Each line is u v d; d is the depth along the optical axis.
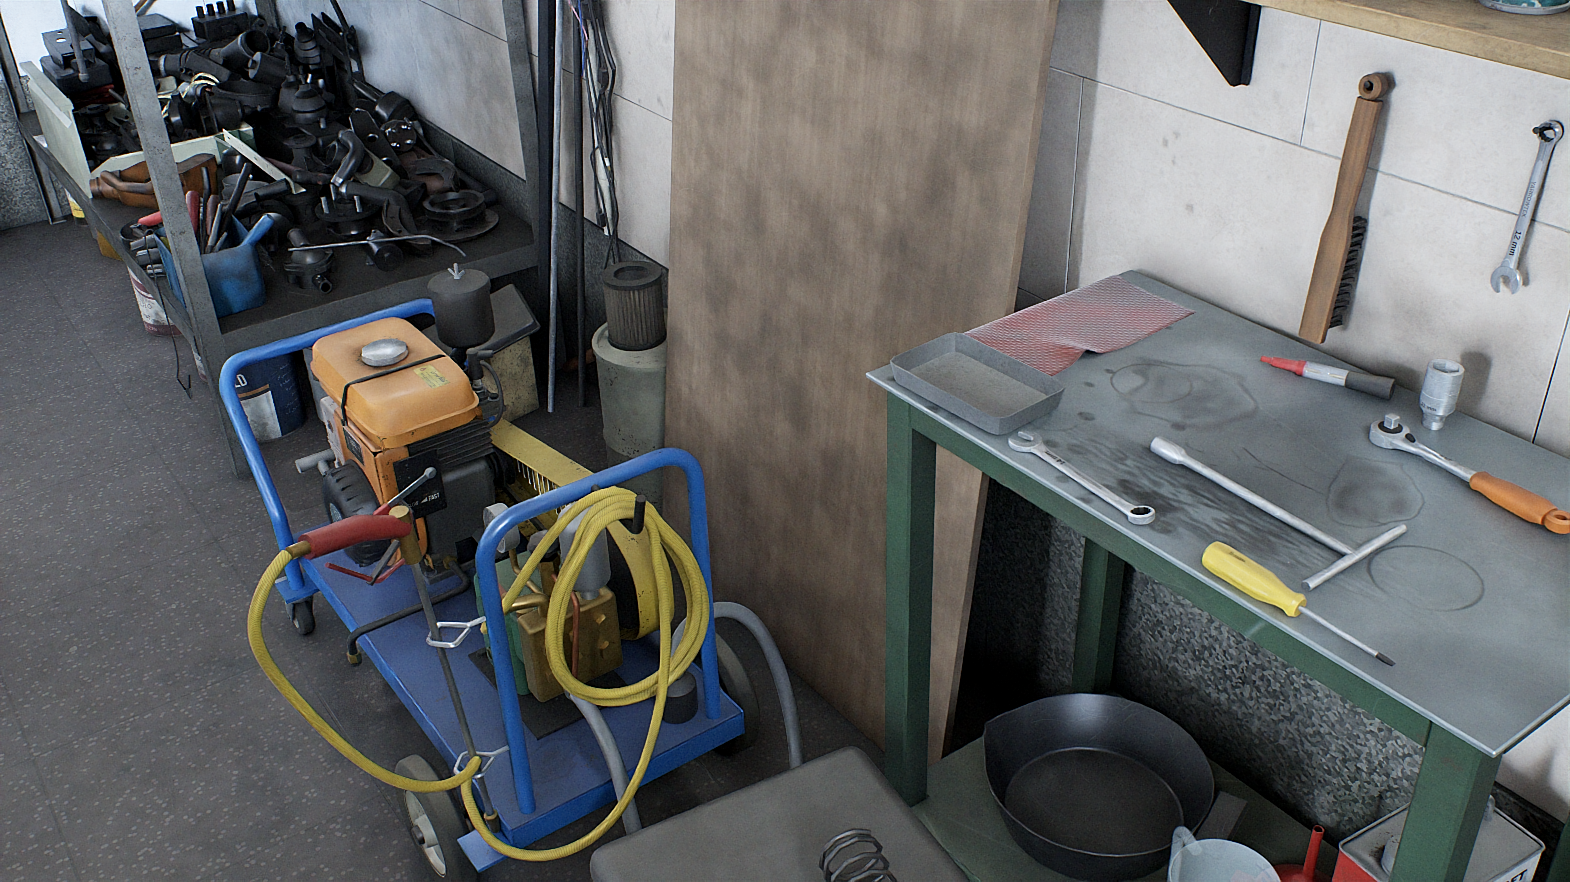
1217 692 1.798
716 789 2.073
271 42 3.818
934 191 1.746
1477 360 1.358
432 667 2.033
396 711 2.236
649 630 1.976
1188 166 1.567
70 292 3.602
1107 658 1.901
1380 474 1.288
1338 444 1.333
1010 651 2.143
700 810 1.504
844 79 1.838
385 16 3.430
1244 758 1.797
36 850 2.012
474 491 2.187
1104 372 1.463
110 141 3.395
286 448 2.923
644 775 1.871
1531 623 1.105
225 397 2.257
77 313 3.497
